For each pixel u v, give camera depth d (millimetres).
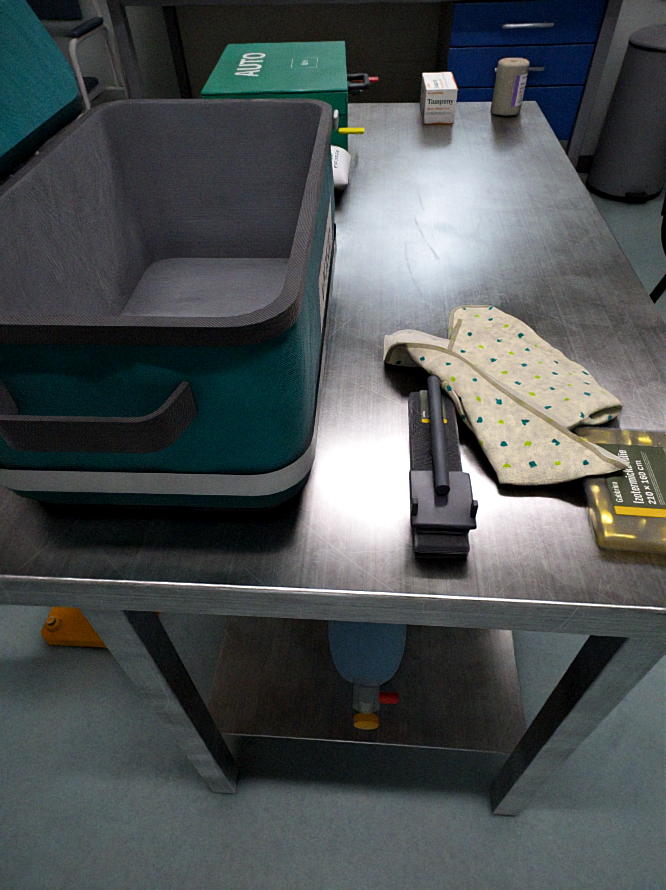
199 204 634
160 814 975
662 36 2247
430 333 579
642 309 598
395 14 2476
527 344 521
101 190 555
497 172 869
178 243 669
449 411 461
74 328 293
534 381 479
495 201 796
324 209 491
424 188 835
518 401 457
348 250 708
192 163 603
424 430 446
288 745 1044
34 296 447
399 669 932
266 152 591
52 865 932
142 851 940
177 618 1225
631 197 2566
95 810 982
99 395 331
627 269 657
